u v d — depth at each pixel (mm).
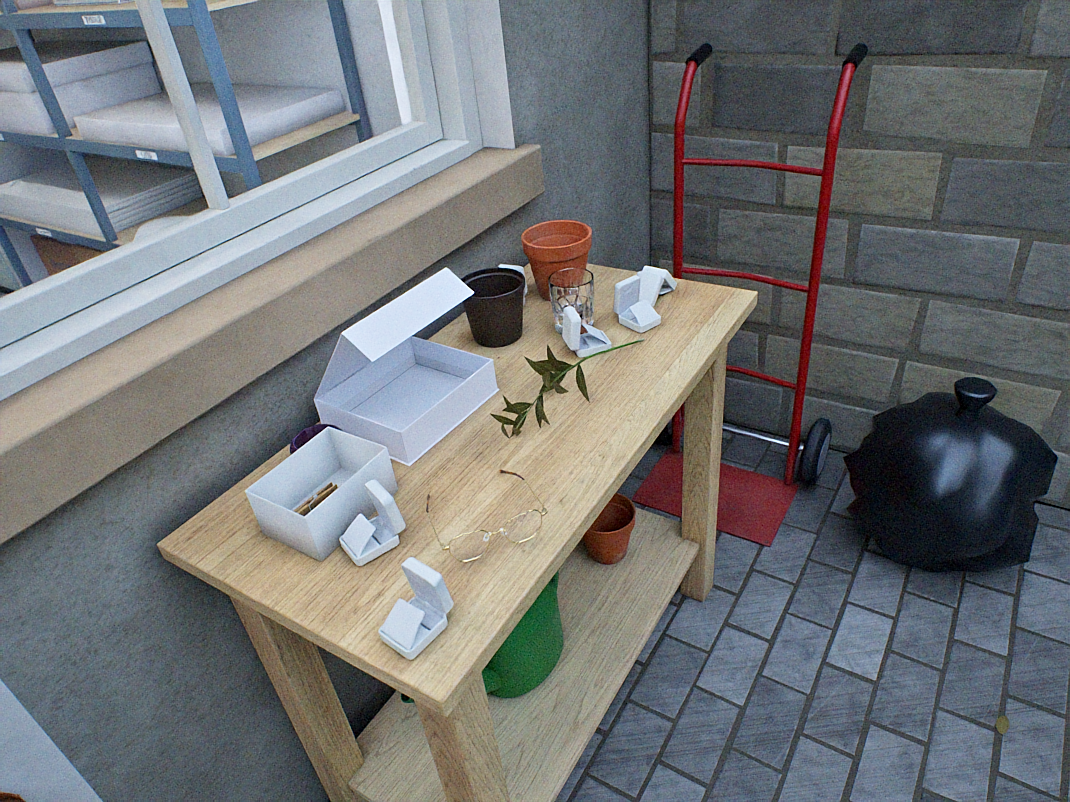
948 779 1446
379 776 1356
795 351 2166
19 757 942
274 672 1172
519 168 1494
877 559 1909
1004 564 1669
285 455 1148
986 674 1619
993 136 1629
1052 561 1848
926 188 1754
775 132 1872
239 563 965
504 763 1353
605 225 1959
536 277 1464
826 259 1974
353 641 844
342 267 1153
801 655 1702
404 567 829
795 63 1764
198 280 1072
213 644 1167
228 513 1049
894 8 1601
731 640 1753
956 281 1826
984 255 1762
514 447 1107
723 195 2031
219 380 1013
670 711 1621
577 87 1680
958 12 1545
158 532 1035
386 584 910
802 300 2072
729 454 2306
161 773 1141
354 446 1051
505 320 1318
